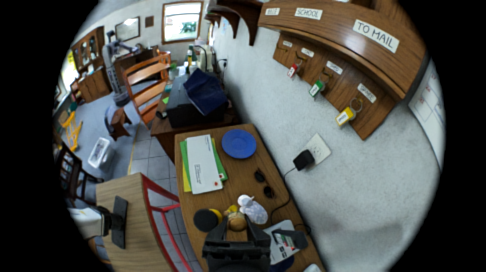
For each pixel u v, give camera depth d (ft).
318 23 0.369
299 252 0.759
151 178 3.078
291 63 0.995
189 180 1.142
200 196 1.071
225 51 3.183
